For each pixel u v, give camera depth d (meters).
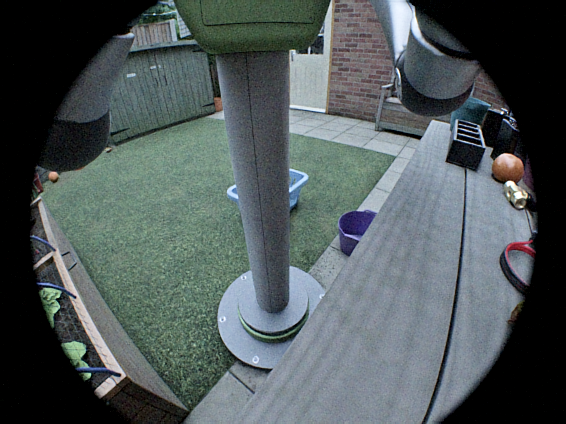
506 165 0.338
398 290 0.201
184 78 3.564
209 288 1.193
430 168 0.401
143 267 1.308
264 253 0.690
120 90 2.850
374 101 3.503
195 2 0.266
